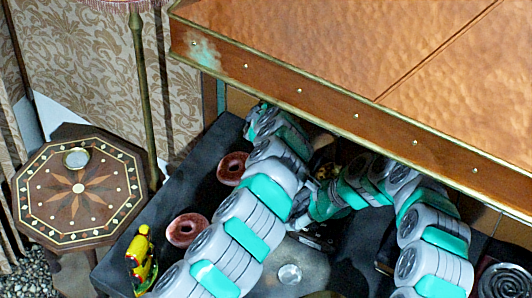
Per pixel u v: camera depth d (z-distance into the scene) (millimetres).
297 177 1347
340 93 981
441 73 910
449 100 915
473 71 892
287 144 1377
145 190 2287
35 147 2761
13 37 2379
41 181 2302
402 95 940
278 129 1395
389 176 1394
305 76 989
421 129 945
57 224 2209
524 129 883
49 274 2750
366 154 1518
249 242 1218
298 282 1699
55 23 2227
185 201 1849
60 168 2333
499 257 1756
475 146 916
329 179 1619
